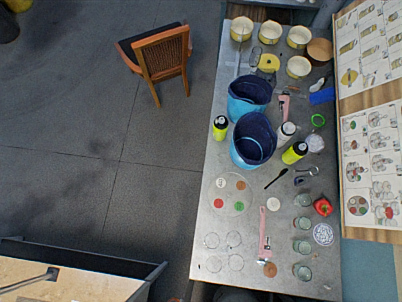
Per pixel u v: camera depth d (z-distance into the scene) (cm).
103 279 114.0
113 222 191.2
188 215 192.3
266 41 142.7
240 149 124.8
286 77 138.2
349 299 101.9
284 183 119.4
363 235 75.5
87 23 254.4
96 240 187.1
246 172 121.3
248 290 153.5
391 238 69.1
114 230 189.3
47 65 238.3
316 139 125.4
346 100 93.0
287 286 105.3
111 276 114.3
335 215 114.4
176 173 203.0
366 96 86.5
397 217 69.2
